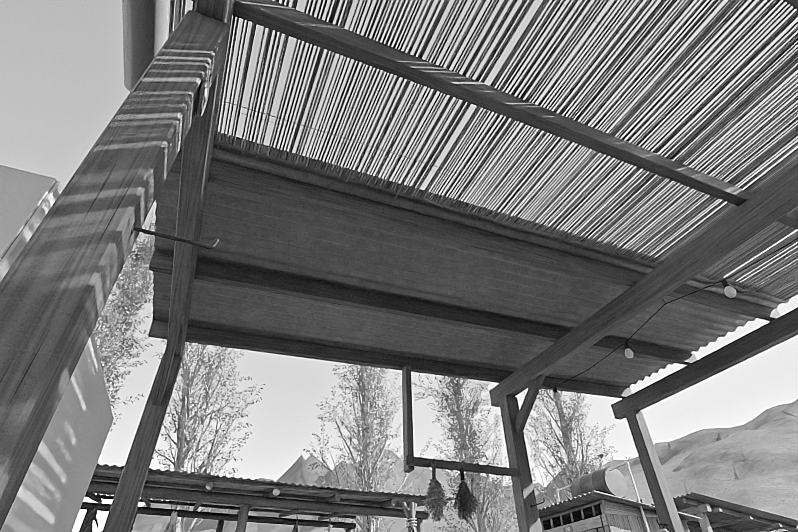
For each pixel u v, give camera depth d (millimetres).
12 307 549
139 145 781
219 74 1281
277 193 1757
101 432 1667
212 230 2045
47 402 545
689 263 2130
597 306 2766
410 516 4144
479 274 2416
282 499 4793
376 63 1374
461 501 2474
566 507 5221
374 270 2331
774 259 2494
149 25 1354
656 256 2399
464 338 2984
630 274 2429
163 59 943
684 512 6284
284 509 6588
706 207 2118
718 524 6590
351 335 2842
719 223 2038
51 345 542
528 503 2750
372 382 11156
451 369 3186
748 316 3000
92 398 1448
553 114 1628
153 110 844
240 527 4487
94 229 654
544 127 1595
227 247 2129
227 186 1713
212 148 1557
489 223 2130
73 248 625
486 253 2281
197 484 5072
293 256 2228
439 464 2650
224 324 2642
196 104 986
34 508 1147
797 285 2726
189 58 980
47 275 589
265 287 2229
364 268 2313
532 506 2735
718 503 6226
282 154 1731
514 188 1946
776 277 2642
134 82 1487
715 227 2052
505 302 2670
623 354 3323
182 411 9961
